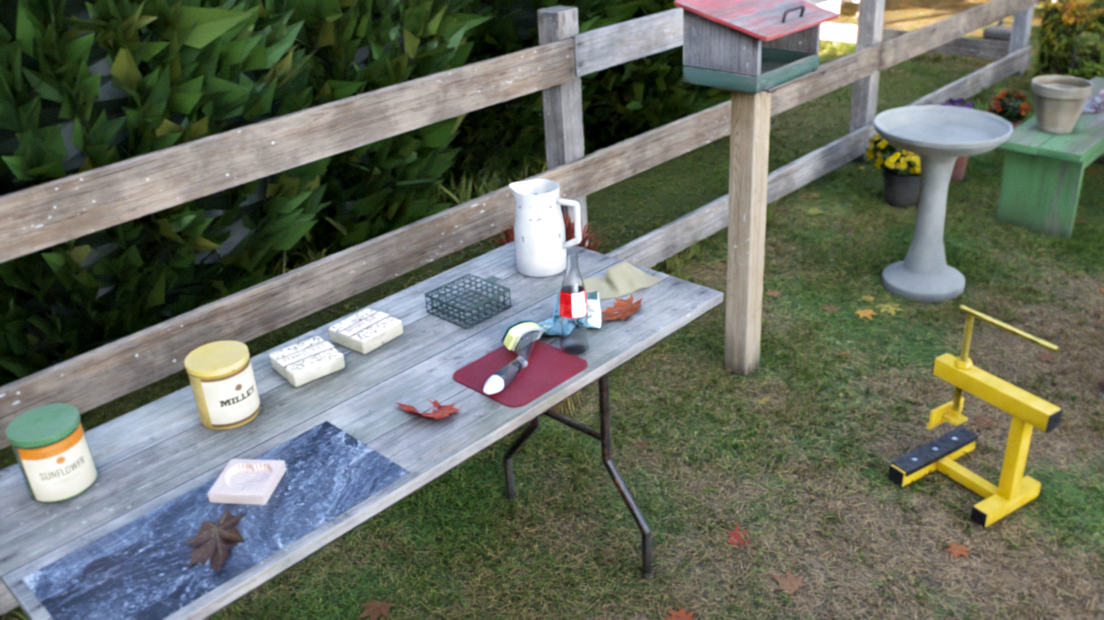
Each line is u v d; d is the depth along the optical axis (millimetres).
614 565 2478
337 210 4034
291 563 1485
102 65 2618
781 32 2608
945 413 2674
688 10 2705
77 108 2566
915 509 2588
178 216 2991
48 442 1573
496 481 2795
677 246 4042
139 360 2417
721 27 2685
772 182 4471
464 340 2070
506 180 5044
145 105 2610
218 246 3117
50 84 2502
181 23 2693
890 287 3780
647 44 3533
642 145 3678
